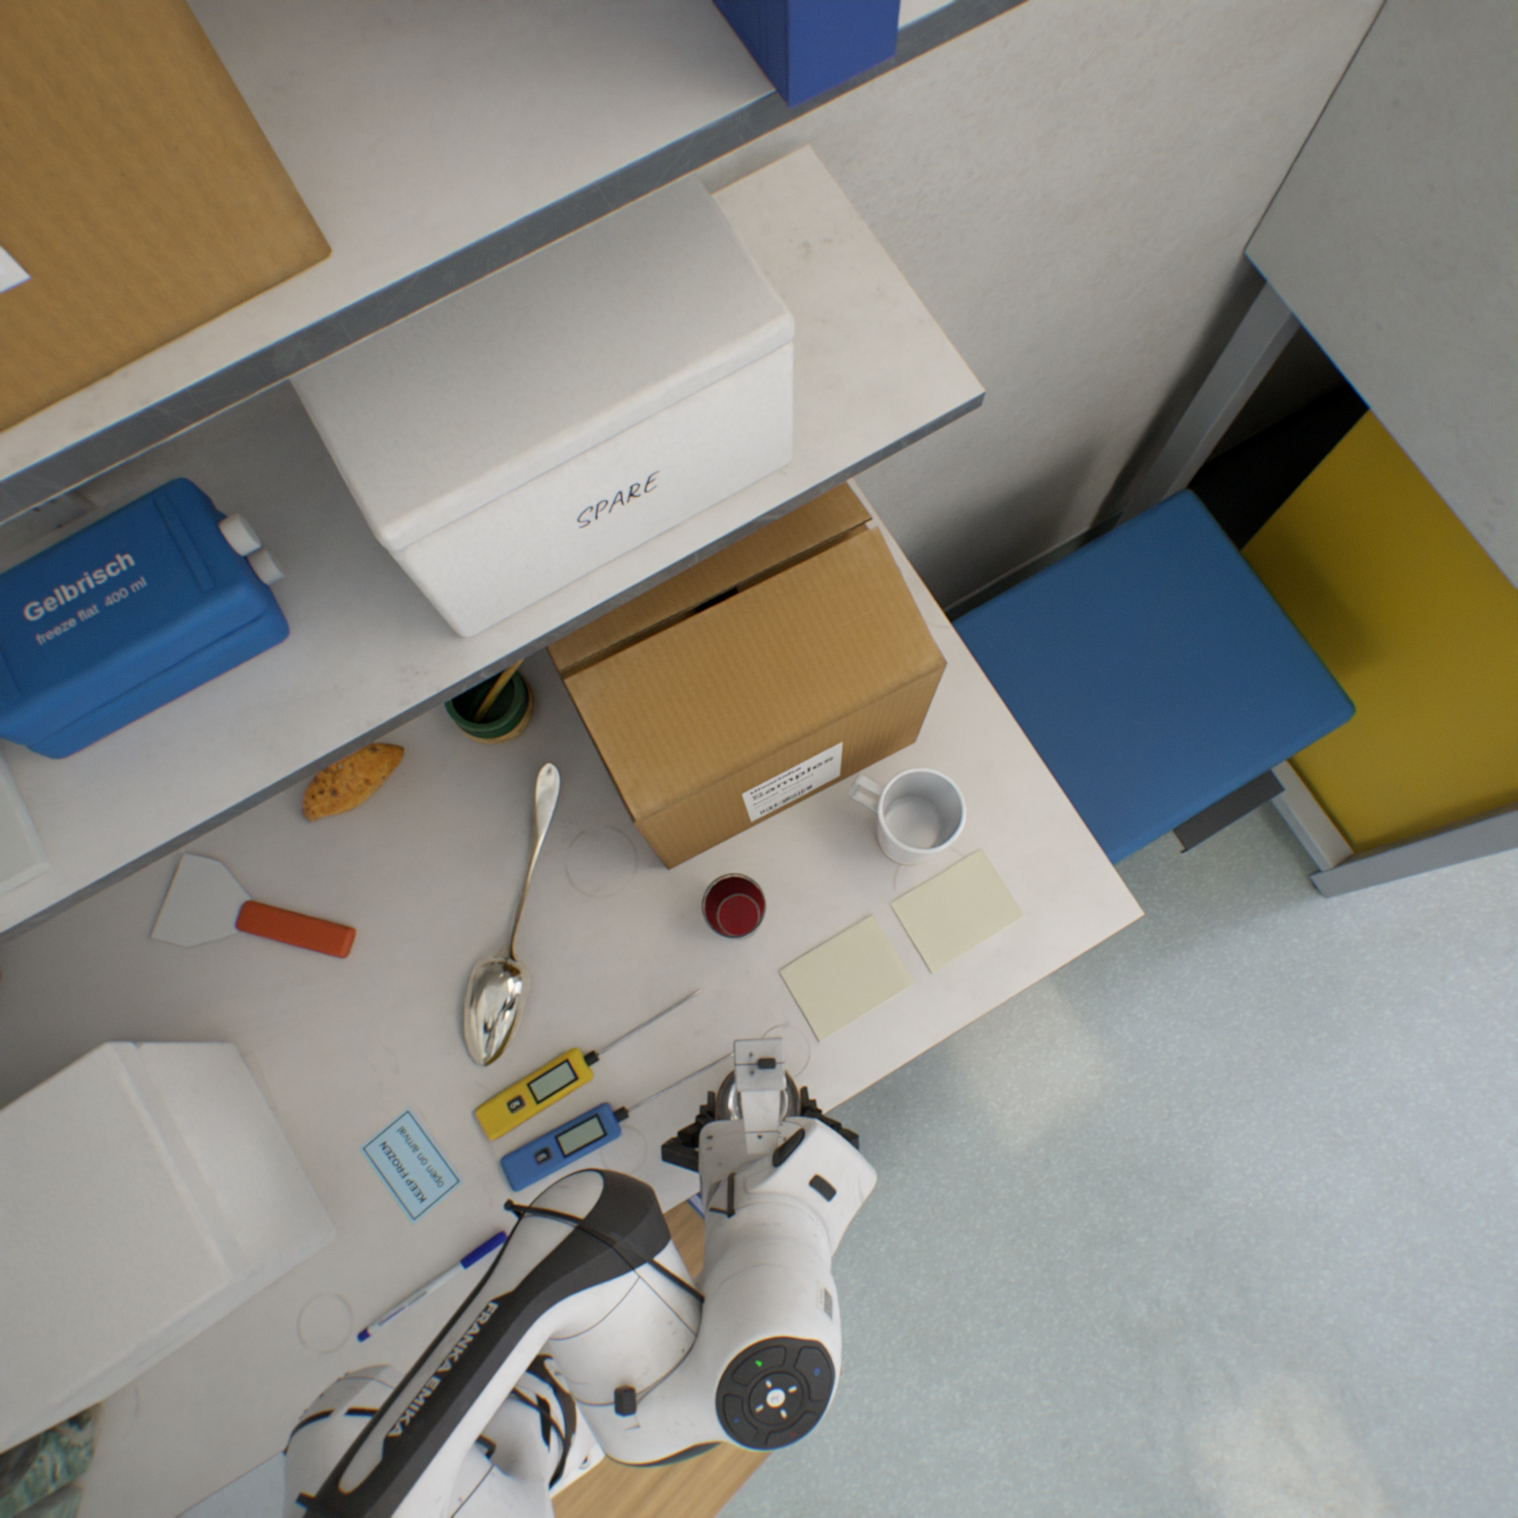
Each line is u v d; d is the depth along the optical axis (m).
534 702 1.129
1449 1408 1.767
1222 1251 1.828
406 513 0.522
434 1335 0.989
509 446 0.529
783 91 0.375
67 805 0.635
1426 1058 1.895
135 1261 0.820
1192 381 1.626
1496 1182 1.846
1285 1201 1.844
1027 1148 1.871
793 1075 1.037
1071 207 1.018
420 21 0.390
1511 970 1.927
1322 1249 1.826
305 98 0.383
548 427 0.531
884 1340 1.804
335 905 1.083
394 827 1.100
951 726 1.115
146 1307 0.813
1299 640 1.447
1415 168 1.052
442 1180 1.019
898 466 1.324
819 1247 0.716
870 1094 1.896
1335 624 1.633
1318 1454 1.754
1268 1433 1.762
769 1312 0.623
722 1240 0.714
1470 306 1.075
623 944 1.069
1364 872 1.782
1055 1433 1.768
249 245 0.346
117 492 0.703
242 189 0.329
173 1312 0.811
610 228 0.557
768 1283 0.645
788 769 0.937
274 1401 0.978
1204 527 1.487
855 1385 1.789
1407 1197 1.842
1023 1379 1.787
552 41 0.387
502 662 0.658
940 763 1.106
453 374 0.539
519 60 0.386
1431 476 1.229
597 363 0.539
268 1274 0.919
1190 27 0.877
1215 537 1.483
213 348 0.360
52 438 0.354
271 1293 0.999
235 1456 0.968
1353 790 1.814
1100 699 1.432
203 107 0.302
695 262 0.551
